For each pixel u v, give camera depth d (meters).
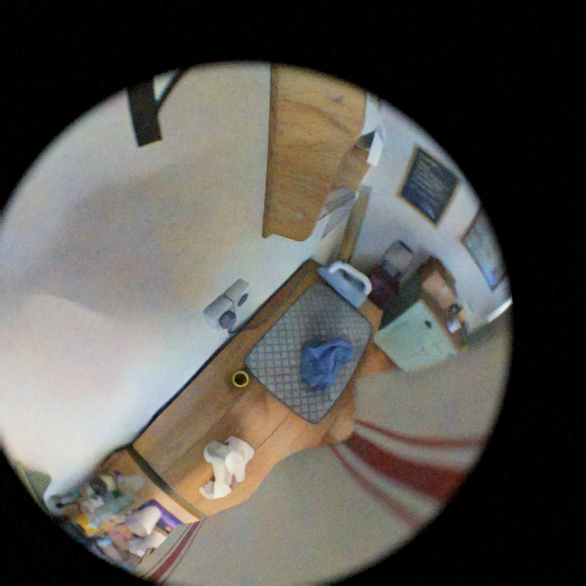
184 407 0.518
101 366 0.210
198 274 0.288
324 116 0.066
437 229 0.506
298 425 0.490
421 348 0.930
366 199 0.836
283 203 0.250
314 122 0.083
